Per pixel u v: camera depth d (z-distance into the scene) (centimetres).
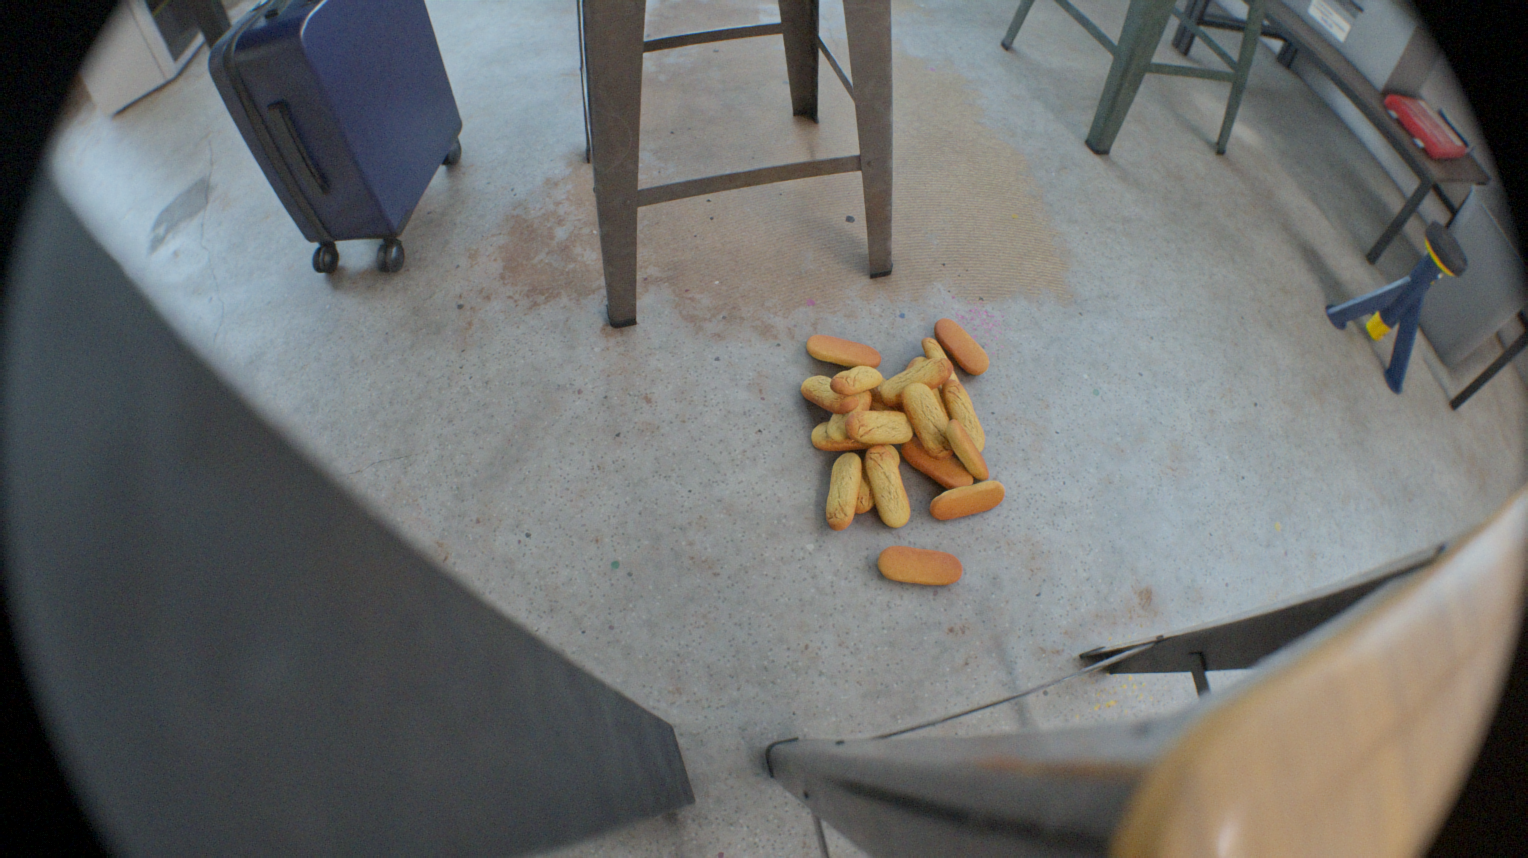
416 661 14.3
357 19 70.0
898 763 30.8
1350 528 80.4
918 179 109.9
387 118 84.9
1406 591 12.9
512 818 16.5
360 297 98.4
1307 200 117.3
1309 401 91.2
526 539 80.4
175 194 117.9
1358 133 136.7
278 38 60.0
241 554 8.5
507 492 83.2
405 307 97.2
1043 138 117.6
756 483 84.2
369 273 100.8
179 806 5.0
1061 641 74.9
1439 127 87.5
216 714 6.6
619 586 78.1
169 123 137.0
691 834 65.1
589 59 61.8
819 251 101.6
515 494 83.1
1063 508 82.8
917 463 83.3
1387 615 11.8
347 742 9.9
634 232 81.8
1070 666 73.4
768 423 88.0
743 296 97.4
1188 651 54.6
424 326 95.3
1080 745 19.6
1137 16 92.3
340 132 74.9
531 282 98.9
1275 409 90.3
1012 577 78.7
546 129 116.7
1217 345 95.7
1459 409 91.9
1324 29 103.8
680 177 109.3
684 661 74.2
